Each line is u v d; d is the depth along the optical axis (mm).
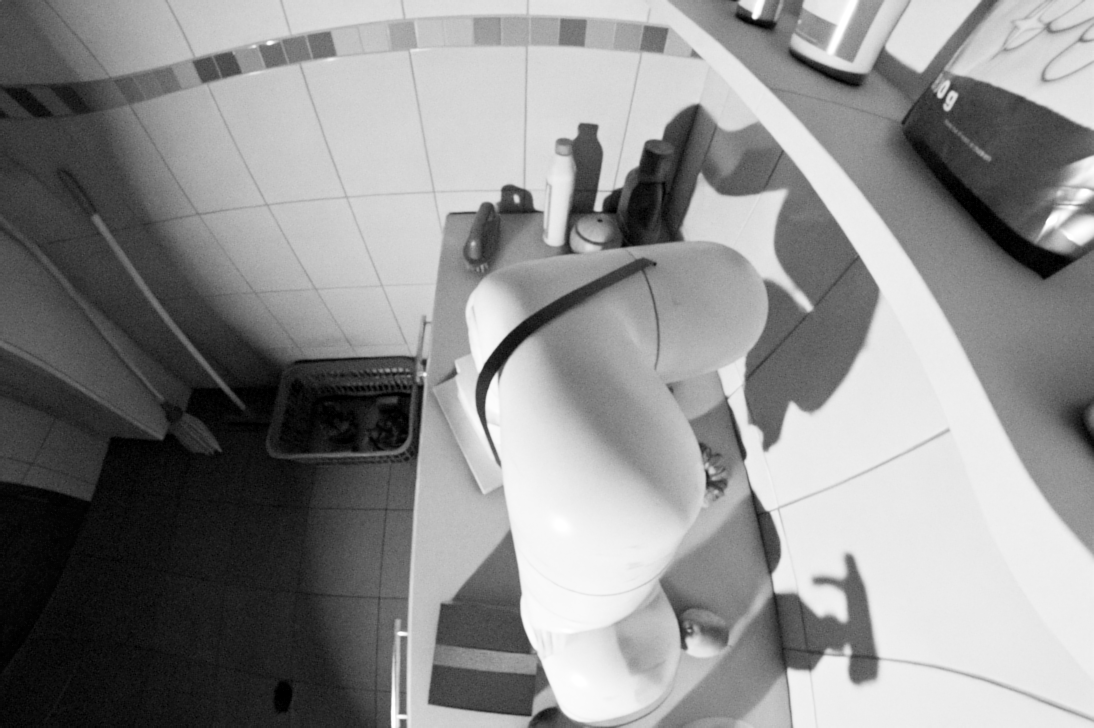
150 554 1171
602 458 119
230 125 643
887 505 321
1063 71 113
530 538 135
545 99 677
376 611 1170
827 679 357
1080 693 167
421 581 498
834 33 216
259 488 1354
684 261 191
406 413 1537
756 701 416
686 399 654
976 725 205
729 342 195
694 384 670
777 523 507
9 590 935
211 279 1002
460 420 604
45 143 576
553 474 121
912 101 252
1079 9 111
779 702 412
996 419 93
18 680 912
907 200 154
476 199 865
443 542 527
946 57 220
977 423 100
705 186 695
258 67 561
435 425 617
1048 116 117
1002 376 101
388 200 849
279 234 898
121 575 1110
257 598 1151
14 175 621
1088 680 165
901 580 287
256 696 977
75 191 651
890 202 151
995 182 140
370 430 1411
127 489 1289
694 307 184
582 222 754
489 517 547
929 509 269
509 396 144
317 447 1448
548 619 191
